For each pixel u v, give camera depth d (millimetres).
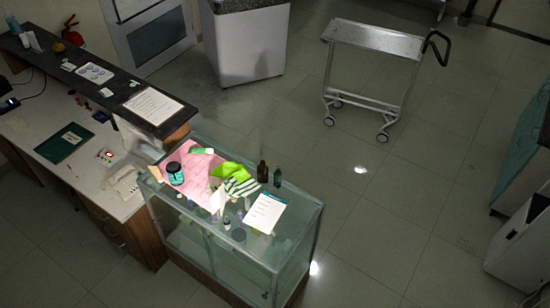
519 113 3775
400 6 5189
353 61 4322
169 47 4164
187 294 2537
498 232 2714
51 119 2545
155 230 2371
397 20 4940
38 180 2930
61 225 2873
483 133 3580
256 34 3555
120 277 2609
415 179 3205
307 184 3154
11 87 2717
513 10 5173
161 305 2488
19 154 2696
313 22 4880
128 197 2108
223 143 3450
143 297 2521
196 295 2533
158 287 2566
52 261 2681
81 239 2797
